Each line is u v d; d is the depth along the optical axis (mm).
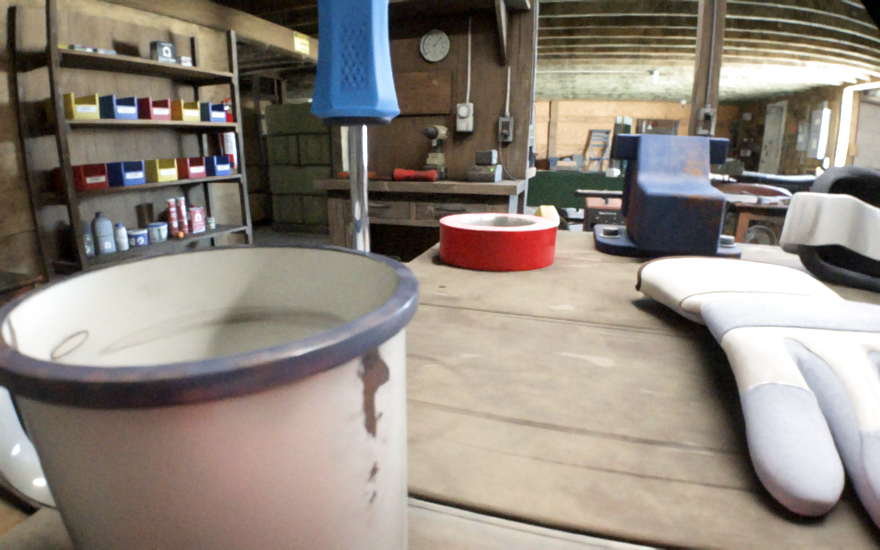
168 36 2701
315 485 75
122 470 63
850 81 4740
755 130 7969
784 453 136
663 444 170
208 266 131
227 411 64
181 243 2633
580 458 164
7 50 1791
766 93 6828
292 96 9092
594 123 10062
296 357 63
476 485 151
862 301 337
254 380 61
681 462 159
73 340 101
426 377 223
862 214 342
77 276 103
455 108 2057
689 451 165
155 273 122
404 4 1779
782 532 124
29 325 86
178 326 130
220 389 59
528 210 7925
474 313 311
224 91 3275
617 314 309
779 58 4247
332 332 70
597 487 149
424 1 1741
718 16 1614
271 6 3394
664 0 3218
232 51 2819
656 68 5657
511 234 408
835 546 114
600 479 153
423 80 2043
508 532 131
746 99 7621
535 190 4261
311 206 5524
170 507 65
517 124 1995
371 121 141
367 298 126
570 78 6726
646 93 8139
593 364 237
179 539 68
